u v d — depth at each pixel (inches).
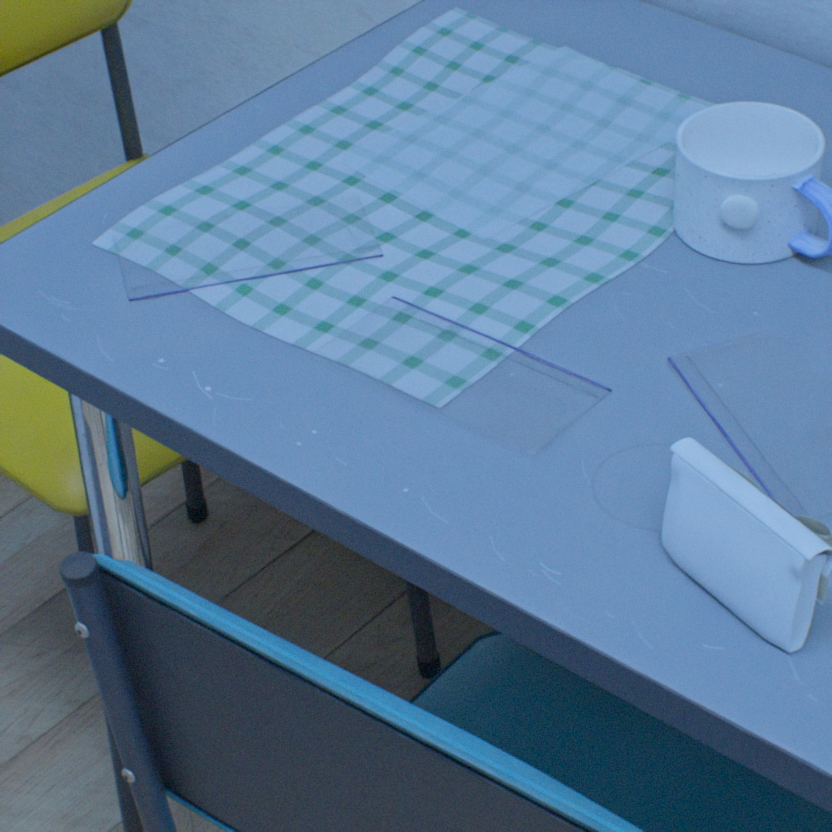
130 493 60.00
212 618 41.89
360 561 90.25
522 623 45.89
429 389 51.62
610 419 50.58
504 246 56.31
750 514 43.87
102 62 88.05
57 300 55.17
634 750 56.32
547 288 54.72
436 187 58.66
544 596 45.95
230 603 88.50
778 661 44.17
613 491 48.56
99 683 44.99
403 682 84.65
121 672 44.88
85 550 68.54
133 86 87.45
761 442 49.70
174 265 56.11
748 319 53.50
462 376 51.97
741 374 51.73
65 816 79.68
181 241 57.00
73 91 90.46
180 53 84.31
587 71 63.35
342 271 55.66
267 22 79.89
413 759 40.07
